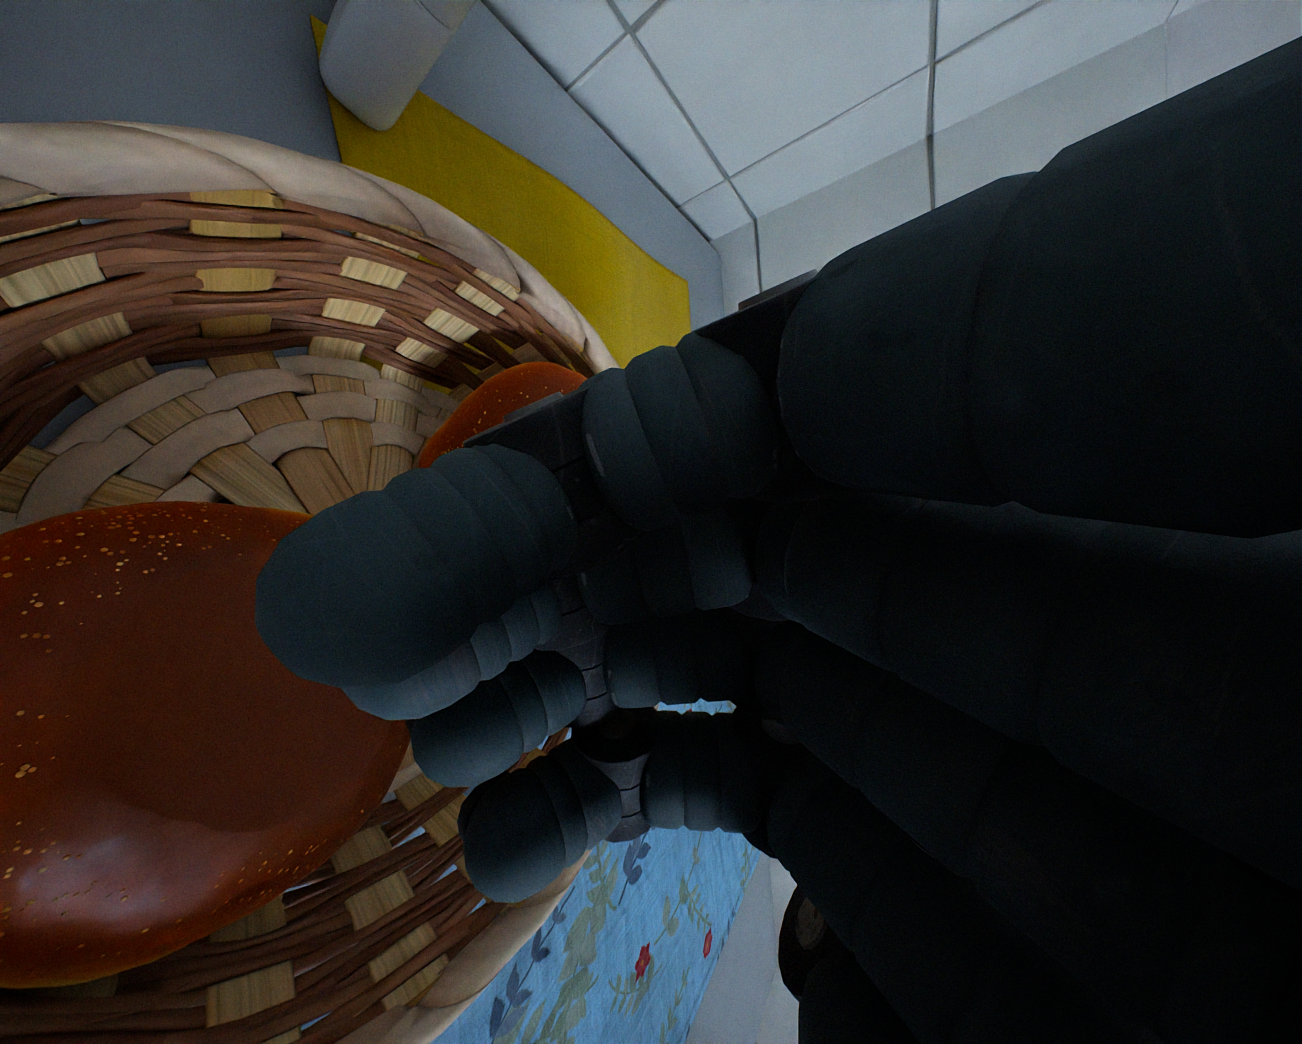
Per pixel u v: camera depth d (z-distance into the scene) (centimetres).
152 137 6.2
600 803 5.3
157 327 9.5
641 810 5.7
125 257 7.6
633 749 5.7
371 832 13.3
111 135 5.9
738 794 5.4
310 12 14.1
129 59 10.7
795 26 24.6
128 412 10.2
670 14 23.3
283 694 8.6
